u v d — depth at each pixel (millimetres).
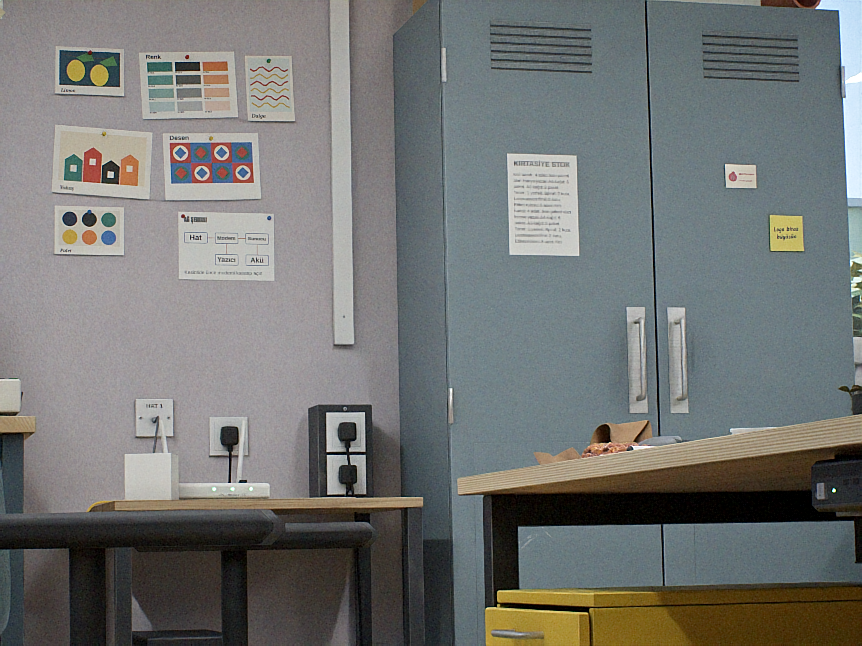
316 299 4733
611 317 4456
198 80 4719
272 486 4663
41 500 4535
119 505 4077
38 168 4610
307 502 4169
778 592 2598
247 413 4667
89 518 1516
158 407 4609
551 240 4440
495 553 2949
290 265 4727
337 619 4667
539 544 4362
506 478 2778
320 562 4671
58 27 4655
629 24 4538
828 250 4597
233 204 4710
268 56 4765
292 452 4682
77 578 1531
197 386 4646
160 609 4573
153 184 4670
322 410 4576
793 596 2602
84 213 4624
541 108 4467
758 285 4547
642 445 2589
